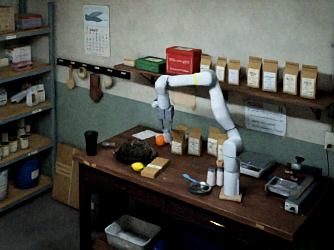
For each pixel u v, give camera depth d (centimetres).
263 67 303.2
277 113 325.2
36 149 443.4
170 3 369.0
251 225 259.6
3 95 445.2
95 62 422.8
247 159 320.6
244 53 335.9
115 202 409.8
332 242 311.8
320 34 303.1
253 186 295.9
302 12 308.6
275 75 298.9
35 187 451.7
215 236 365.6
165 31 374.4
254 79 308.6
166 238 338.8
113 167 320.5
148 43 385.6
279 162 328.3
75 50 436.3
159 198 300.3
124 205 419.1
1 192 426.2
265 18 324.0
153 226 360.3
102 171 327.9
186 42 363.8
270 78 300.1
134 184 311.6
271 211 267.7
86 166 336.9
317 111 308.1
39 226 409.3
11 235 396.2
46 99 467.0
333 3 296.5
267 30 324.0
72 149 443.1
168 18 371.5
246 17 332.3
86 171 337.4
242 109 341.2
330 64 301.3
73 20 434.0
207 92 357.2
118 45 404.8
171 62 341.4
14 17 420.4
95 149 338.8
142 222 365.6
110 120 418.9
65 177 446.0
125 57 401.5
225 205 273.7
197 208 283.7
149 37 384.4
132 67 361.9
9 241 388.1
